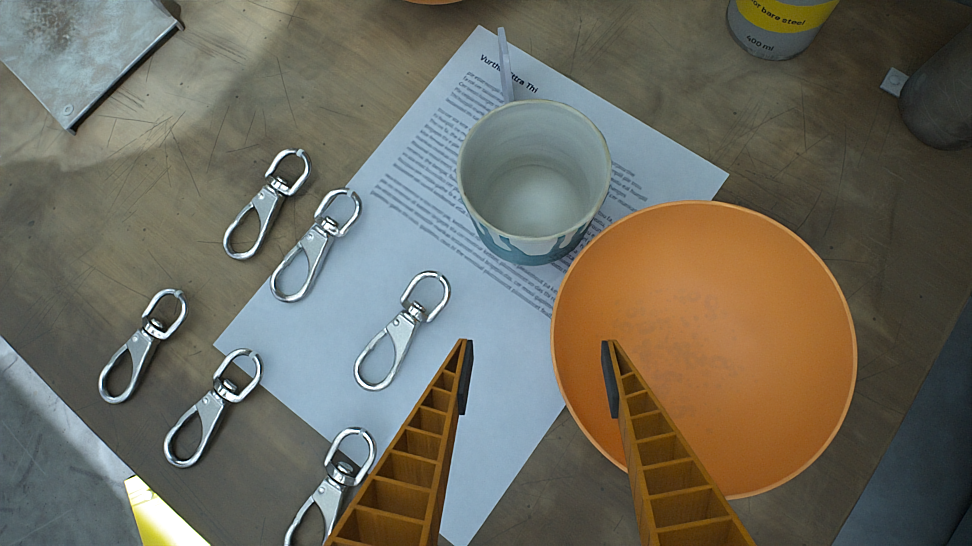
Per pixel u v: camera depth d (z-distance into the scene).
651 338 0.378
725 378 0.366
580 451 0.370
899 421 0.359
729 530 0.137
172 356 0.406
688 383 0.370
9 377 1.342
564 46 0.440
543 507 0.364
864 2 0.432
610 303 0.373
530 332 0.390
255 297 0.410
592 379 0.359
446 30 0.451
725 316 0.372
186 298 0.403
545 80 0.433
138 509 1.234
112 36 0.462
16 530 1.254
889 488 0.639
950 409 0.653
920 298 0.376
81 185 0.444
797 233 0.393
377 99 0.441
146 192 0.438
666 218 0.341
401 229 0.414
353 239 0.415
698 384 0.369
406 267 0.407
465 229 0.411
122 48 0.458
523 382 0.382
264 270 0.416
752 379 0.358
